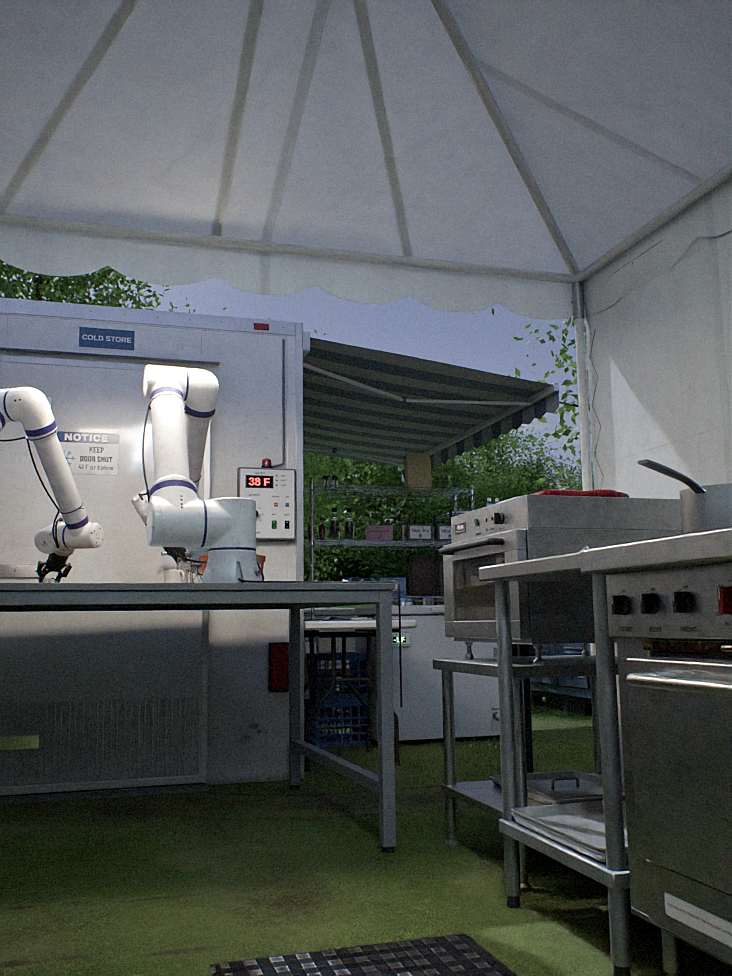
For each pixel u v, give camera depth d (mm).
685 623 1685
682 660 1678
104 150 2908
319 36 2635
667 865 1681
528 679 3262
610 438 3493
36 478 4135
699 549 1555
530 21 2550
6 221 3063
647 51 2515
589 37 2535
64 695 4036
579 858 2032
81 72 2651
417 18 2621
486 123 2986
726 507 1799
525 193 3286
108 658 4112
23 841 3190
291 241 3371
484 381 5472
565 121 2889
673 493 3090
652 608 1767
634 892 1848
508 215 3375
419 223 3359
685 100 2642
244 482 4447
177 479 2984
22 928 2270
